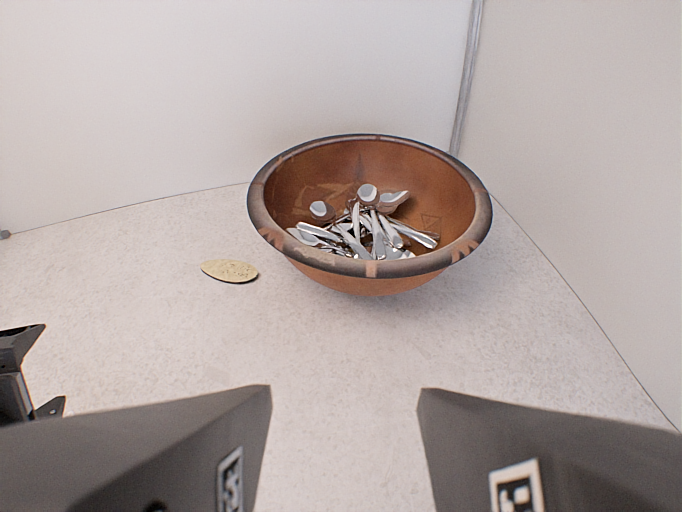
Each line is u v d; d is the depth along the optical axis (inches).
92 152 27.13
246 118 29.86
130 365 19.80
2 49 19.76
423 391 4.07
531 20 21.73
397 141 27.15
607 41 16.48
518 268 26.14
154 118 27.20
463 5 26.79
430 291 24.55
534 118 24.93
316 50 27.26
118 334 21.40
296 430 17.60
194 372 19.82
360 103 31.72
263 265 26.25
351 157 28.27
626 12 15.06
